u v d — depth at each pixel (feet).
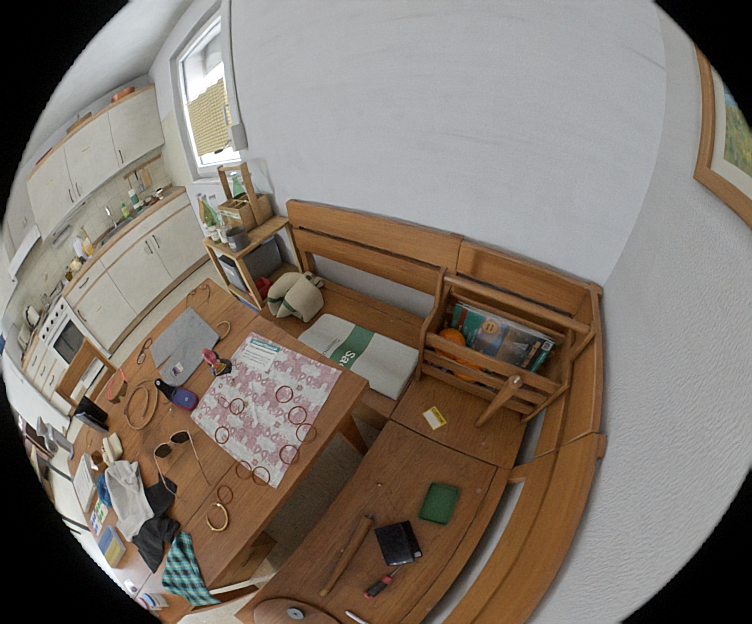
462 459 2.062
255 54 1.804
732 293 0.253
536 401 1.907
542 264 2.150
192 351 1.873
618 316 1.412
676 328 0.667
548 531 0.745
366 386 1.746
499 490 1.777
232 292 4.376
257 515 0.997
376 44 1.423
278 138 2.709
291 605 0.805
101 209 3.650
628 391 0.961
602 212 1.498
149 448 1.126
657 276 0.947
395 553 1.293
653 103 0.609
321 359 1.874
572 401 1.424
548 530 0.752
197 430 1.360
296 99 2.175
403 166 2.256
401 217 2.692
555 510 0.839
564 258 1.973
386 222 2.644
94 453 0.705
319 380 1.741
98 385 1.635
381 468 2.043
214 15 1.289
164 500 0.839
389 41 1.365
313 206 3.058
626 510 0.433
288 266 4.536
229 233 3.059
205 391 1.612
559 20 0.609
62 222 1.953
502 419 2.319
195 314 2.214
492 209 2.094
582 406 1.238
